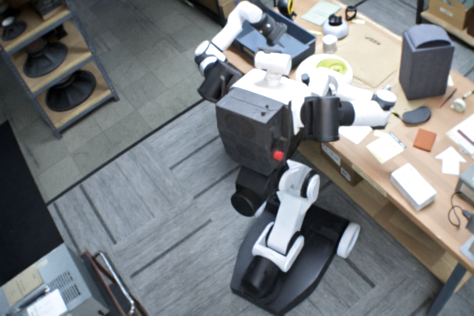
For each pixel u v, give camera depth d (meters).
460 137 1.833
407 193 1.685
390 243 2.520
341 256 2.447
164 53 3.877
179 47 3.890
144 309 2.366
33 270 1.654
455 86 2.011
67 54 3.256
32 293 1.601
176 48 3.889
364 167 1.837
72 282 1.606
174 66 3.747
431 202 1.687
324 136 1.494
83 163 3.279
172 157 3.166
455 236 1.585
